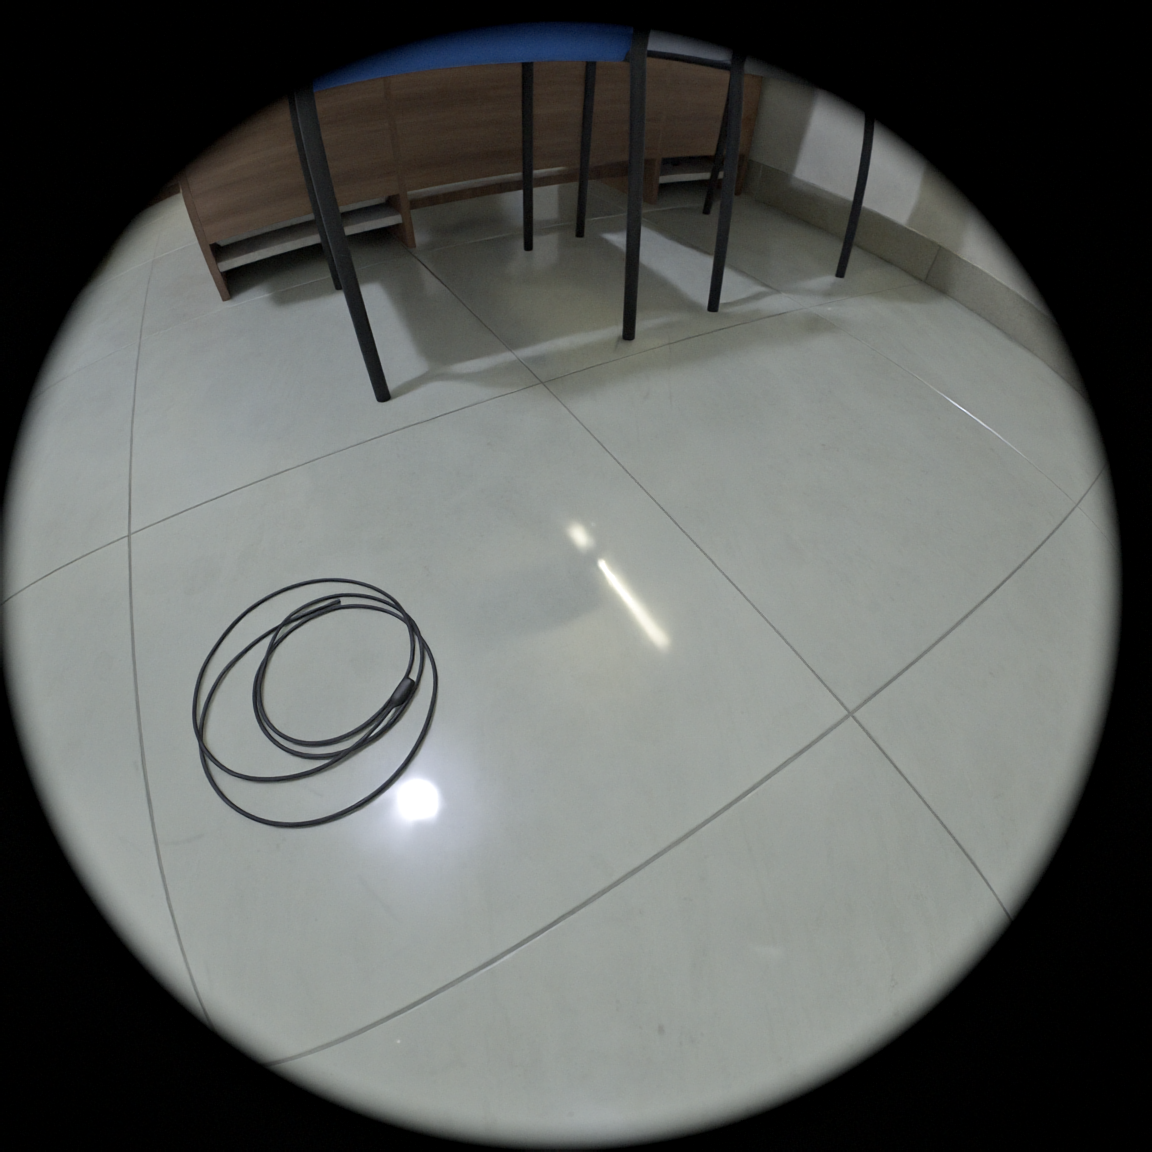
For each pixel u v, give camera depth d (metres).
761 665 0.467
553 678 0.458
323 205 0.502
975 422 0.711
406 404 0.696
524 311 0.859
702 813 0.391
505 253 1.019
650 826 0.385
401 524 0.565
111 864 0.346
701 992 0.318
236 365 0.769
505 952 0.334
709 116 1.106
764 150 1.229
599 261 0.997
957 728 0.428
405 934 0.338
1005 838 0.367
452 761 0.413
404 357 0.770
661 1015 0.310
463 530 0.561
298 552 0.540
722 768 0.412
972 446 0.674
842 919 0.342
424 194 1.069
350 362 0.763
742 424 0.680
